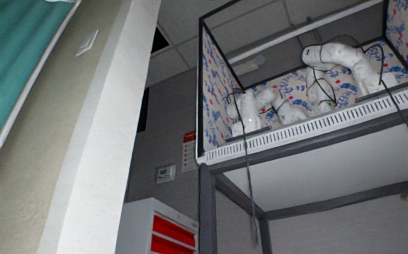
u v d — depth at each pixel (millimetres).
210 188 938
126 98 740
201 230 867
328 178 1134
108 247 535
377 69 1620
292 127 853
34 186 600
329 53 963
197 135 1099
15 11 1172
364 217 1461
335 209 1571
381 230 1381
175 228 1531
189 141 2483
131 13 900
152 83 3294
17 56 997
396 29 1513
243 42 2804
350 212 1517
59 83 877
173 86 3099
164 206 1461
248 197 1294
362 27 2213
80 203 505
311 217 1618
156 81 3266
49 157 635
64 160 568
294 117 1282
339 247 1444
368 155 976
